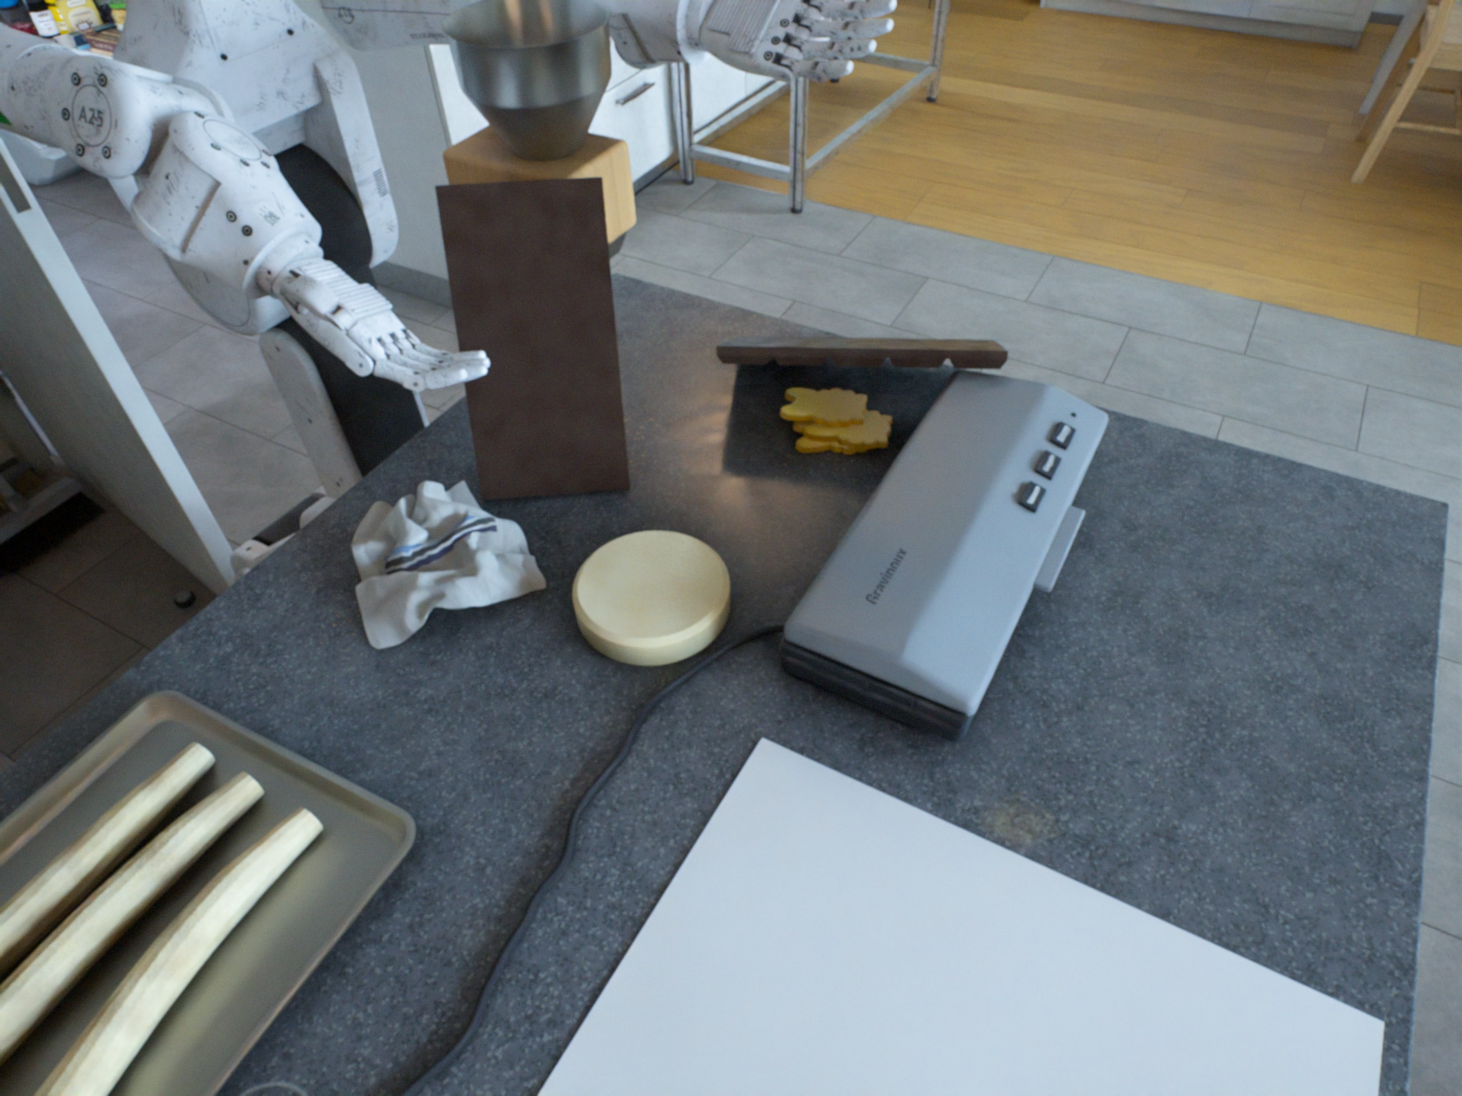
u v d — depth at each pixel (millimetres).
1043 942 609
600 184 821
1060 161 3465
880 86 4011
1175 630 784
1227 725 719
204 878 655
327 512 912
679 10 861
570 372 874
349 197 1027
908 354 918
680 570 802
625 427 990
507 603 825
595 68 799
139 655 1973
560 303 852
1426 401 2438
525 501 915
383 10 1038
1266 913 619
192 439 2471
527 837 671
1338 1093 545
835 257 3029
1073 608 803
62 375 1786
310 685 769
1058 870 643
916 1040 570
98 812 692
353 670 778
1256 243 3016
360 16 1059
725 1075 560
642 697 752
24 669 1956
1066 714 730
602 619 767
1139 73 4031
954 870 644
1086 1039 568
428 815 685
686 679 759
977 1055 564
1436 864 1584
